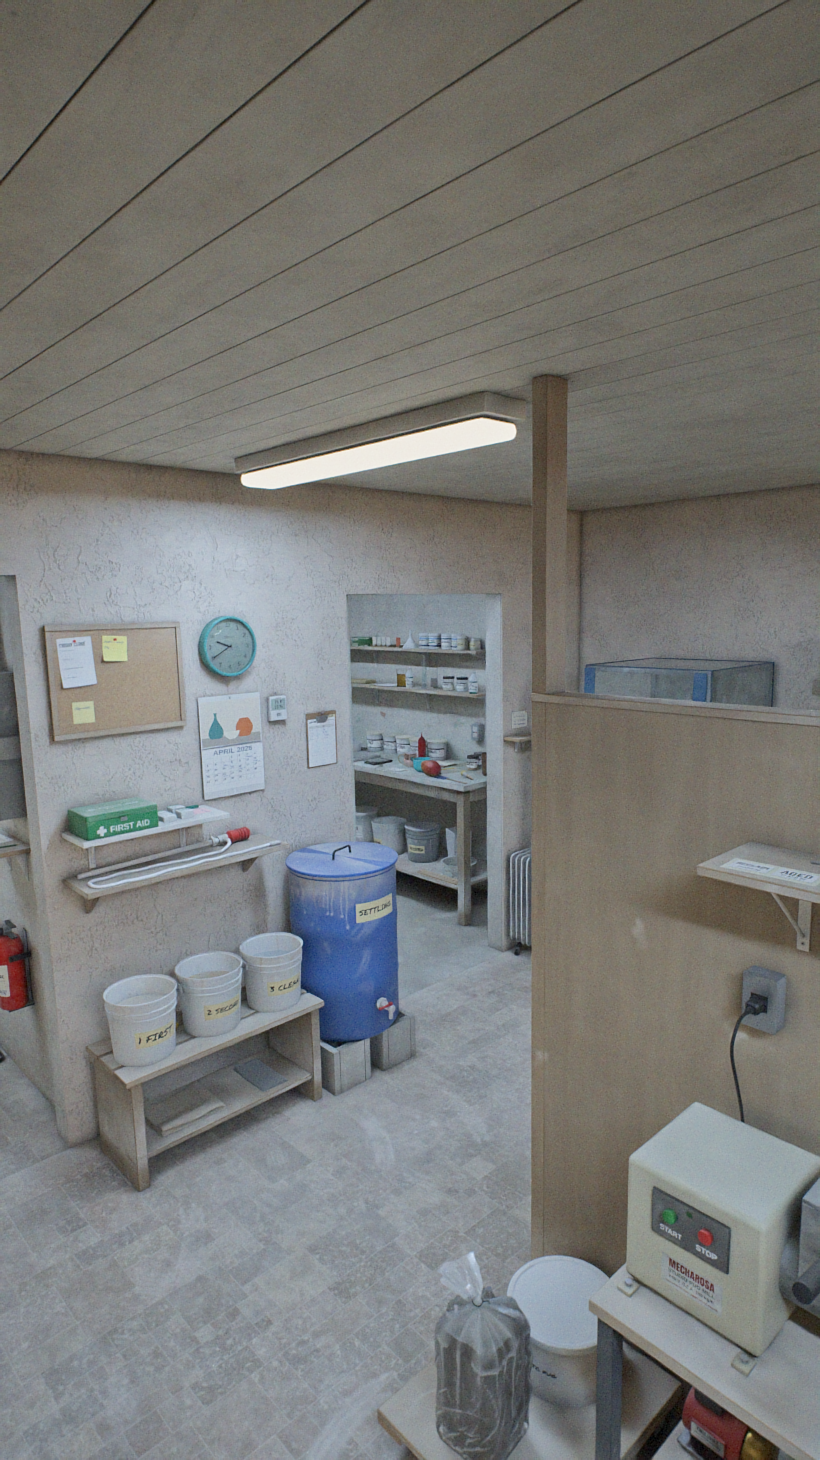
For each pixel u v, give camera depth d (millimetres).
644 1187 1556
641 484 3778
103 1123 3019
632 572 4632
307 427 2451
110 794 3056
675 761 1809
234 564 3312
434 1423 1882
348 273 1326
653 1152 1585
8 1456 1961
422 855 5625
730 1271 1443
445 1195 2800
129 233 1171
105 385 1955
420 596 5891
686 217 1155
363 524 3739
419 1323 2303
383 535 3826
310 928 3370
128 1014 2811
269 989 3202
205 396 2073
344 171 1016
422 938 4969
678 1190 1502
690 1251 1492
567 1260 2120
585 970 2061
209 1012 3025
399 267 1307
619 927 1970
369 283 1369
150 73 824
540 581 2016
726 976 1782
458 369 1878
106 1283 2461
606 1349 1571
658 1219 1534
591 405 2246
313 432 2523
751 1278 1415
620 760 1911
